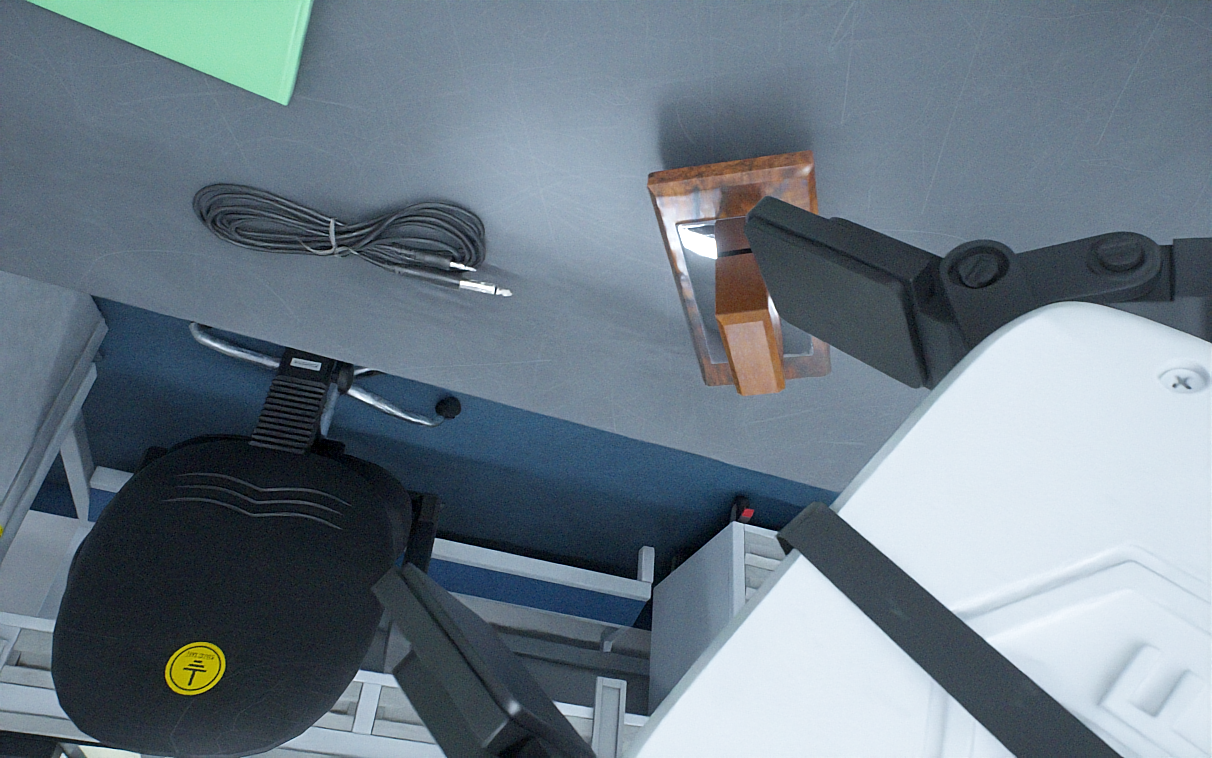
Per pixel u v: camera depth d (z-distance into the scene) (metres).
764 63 0.386
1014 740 0.083
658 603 2.768
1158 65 0.378
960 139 0.415
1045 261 0.144
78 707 1.161
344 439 2.371
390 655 1.596
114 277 0.528
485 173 0.446
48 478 2.649
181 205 0.476
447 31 0.381
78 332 1.862
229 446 1.452
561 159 0.437
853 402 0.598
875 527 0.105
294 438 1.486
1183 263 0.136
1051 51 0.375
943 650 0.091
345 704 1.886
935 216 0.455
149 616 1.247
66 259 0.517
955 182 0.436
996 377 0.112
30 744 1.619
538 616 3.054
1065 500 0.099
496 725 0.122
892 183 0.439
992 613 0.094
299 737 1.808
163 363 2.117
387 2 0.371
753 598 0.109
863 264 0.149
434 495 1.776
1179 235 0.458
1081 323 0.112
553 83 0.400
